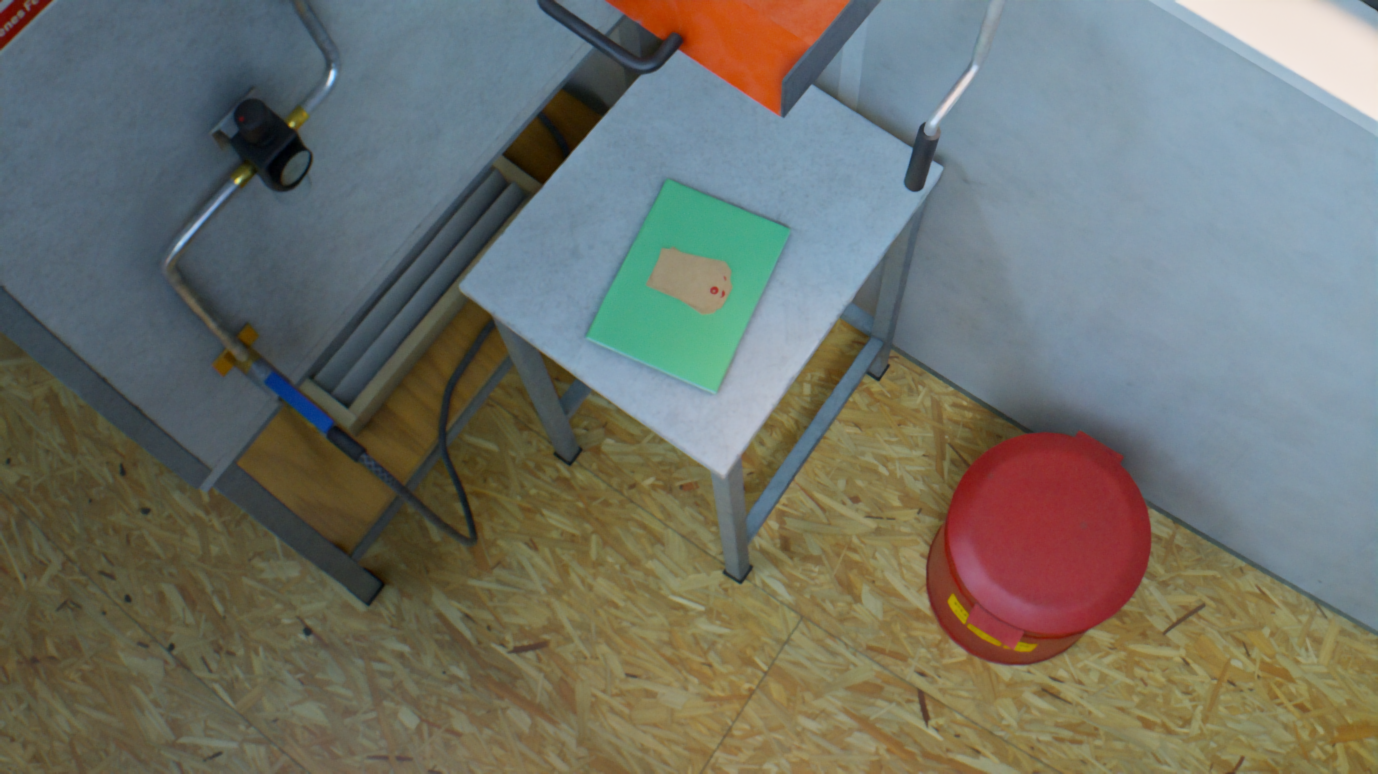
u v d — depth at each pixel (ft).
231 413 4.386
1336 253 5.250
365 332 6.506
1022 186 6.010
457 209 7.067
